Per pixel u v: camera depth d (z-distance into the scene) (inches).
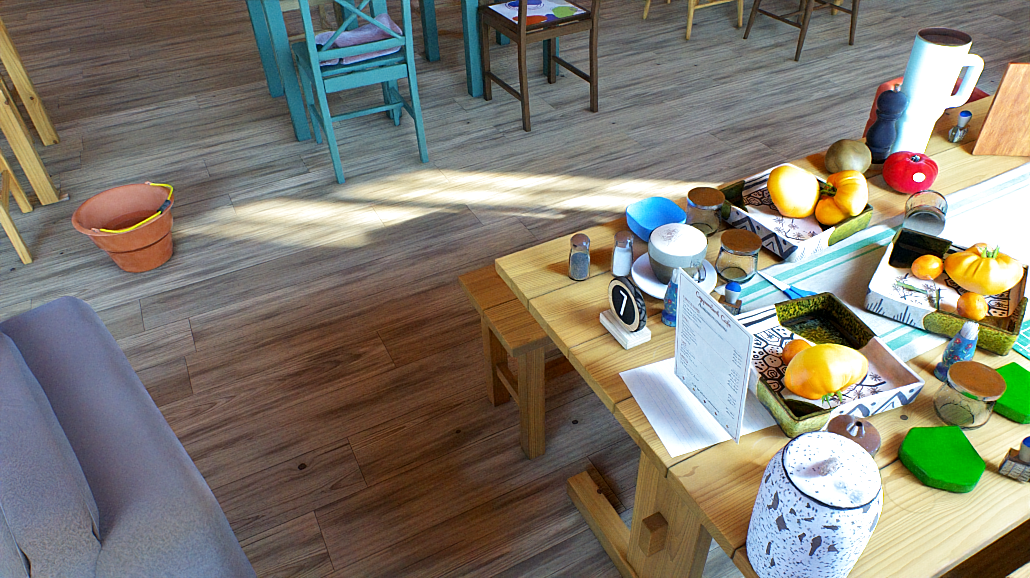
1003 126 59.49
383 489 71.70
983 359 42.80
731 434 37.93
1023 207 55.00
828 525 28.11
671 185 114.68
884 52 154.16
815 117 131.58
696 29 167.77
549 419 78.09
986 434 38.53
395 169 121.02
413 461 74.25
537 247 52.78
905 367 39.84
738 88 142.12
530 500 70.25
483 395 81.05
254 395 82.00
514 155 123.64
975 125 65.55
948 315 42.91
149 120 138.16
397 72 112.65
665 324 45.90
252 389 82.73
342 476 73.04
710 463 37.55
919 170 55.15
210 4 191.84
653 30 168.03
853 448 29.74
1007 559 64.18
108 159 126.48
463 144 127.21
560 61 140.32
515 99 140.99
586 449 74.83
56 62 162.65
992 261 44.39
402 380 83.19
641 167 119.32
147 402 40.21
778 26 167.84
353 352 87.02
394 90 127.31
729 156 121.36
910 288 46.71
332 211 111.47
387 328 90.20
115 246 95.50
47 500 32.67
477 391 81.54
